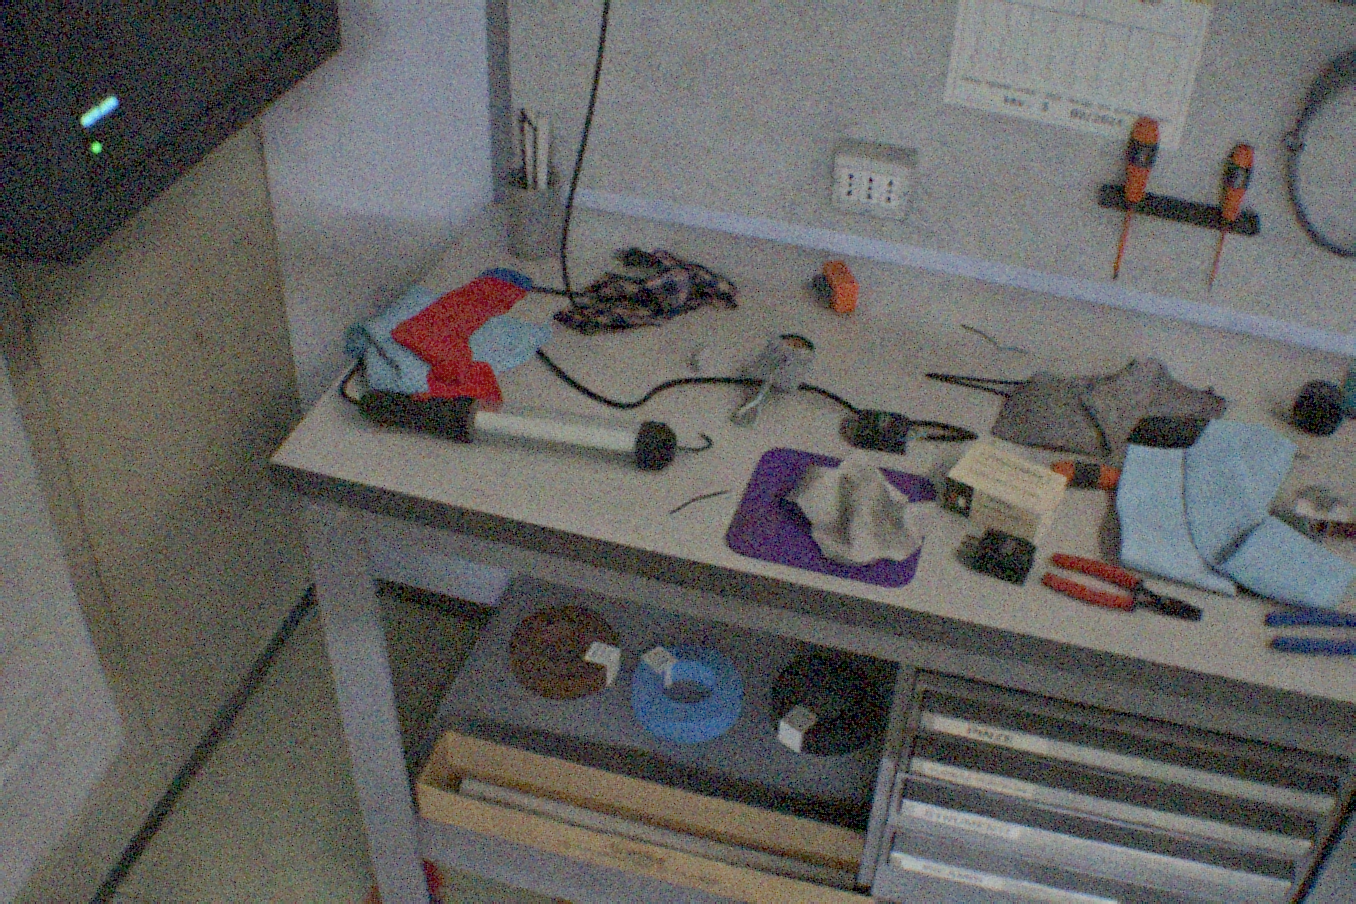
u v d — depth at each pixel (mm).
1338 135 1606
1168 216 1688
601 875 1993
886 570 1471
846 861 2019
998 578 1470
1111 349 1812
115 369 1911
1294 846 1460
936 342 1808
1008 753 1545
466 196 2105
